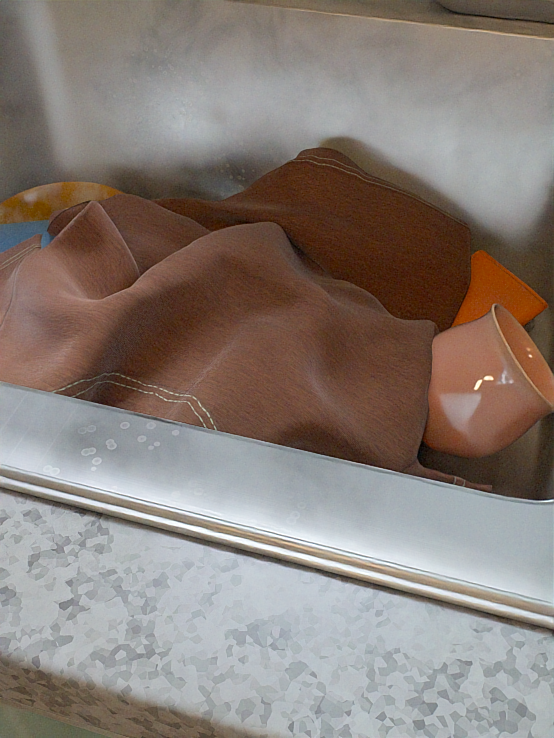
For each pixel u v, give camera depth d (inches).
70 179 28.37
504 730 9.21
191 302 18.96
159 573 10.60
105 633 10.02
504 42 21.93
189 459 11.75
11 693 10.37
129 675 9.65
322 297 19.23
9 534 11.02
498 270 23.57
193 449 11.88
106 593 10.40
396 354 19.55
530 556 10.63
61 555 10.79
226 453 11.83
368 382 19.24
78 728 12.78
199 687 9.55
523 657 9.80
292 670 9.69
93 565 10.68
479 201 24.79
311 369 18.50
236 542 10.79
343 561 10.55
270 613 10.21
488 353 19.20
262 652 9.85
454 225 23.99
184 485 11.43
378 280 23.03
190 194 27.53
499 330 19.11
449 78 22.89
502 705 9.40
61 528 11.08
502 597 10.15
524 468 21.11
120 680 9.61
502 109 22.99
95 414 12.35
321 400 18.15
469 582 10.29
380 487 11.40
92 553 10.81
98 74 25.85
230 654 9.83
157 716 9.54
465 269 23.47
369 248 22.63
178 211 23.54
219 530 10.89
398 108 23.80
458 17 22.49
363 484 11.44
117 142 27.13
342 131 24.70
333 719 9.29
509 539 10.81
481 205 24.85
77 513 11.25
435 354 19.87
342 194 23.10
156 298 18.15
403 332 19.85
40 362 17.17
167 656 9.82
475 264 23.97
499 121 23.21
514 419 19.38
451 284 23.26
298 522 11.00
